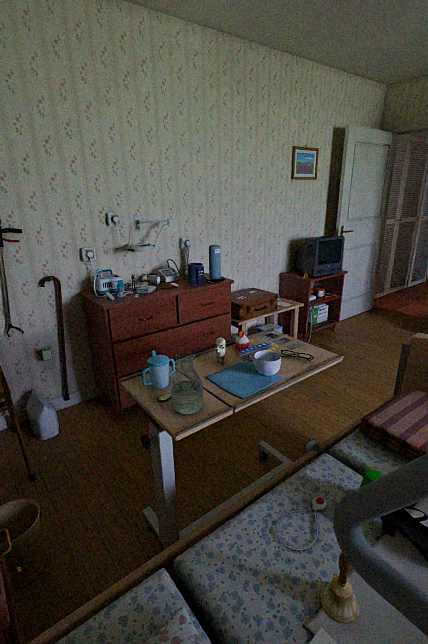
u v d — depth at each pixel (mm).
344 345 3392
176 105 2402
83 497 1728
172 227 2626
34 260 2113
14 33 1787
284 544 902
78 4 1919
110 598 851
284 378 1289
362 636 713
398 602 271
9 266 2041
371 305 4385
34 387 2308
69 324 2342
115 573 1376
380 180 3797
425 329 3744
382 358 3111
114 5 2024
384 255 4695
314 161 3363
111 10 2022
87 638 723
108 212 2308
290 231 3430
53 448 2072
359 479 1110
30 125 1927
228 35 2503
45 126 1971
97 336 2245
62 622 799
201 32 2378
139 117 2272
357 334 3649
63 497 1731
